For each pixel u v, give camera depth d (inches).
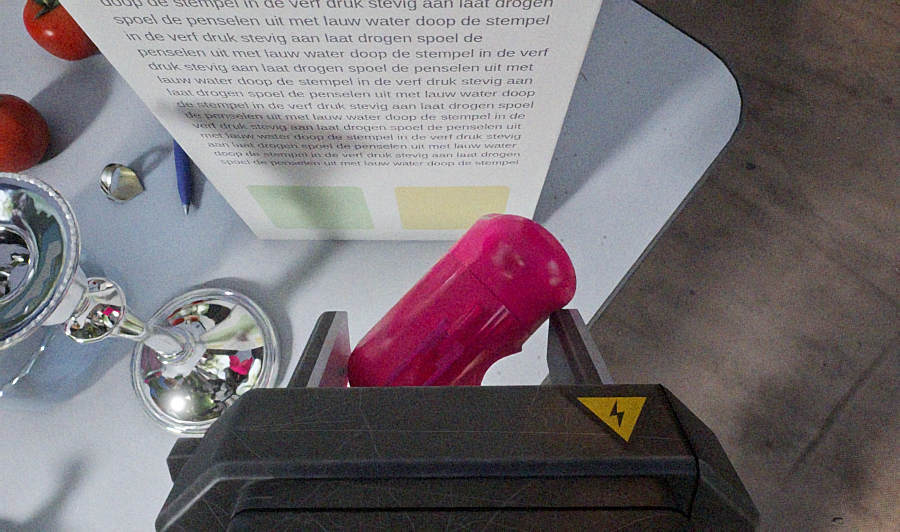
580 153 15.49
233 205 12.81
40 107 15.98
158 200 15.13
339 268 14.56
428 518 4.09
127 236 14.84
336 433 4.68
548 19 7.45
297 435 4.67
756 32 49.13
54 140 15.67
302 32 7.66
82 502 12.96
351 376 7.40
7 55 16.48
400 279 14.47
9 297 7.21
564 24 7.53
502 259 7.31
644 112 15.85
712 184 44.96
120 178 15.27
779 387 40.34
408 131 9.88
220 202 15.11
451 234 14.33
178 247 14.75
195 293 14.09
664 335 41.46
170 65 8.33
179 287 14.43
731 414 39.77
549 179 15.27
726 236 43.68
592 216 14.95
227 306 13.75
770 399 40.08
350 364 7.46
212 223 14.94
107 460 13.22
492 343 7.41
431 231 14.13
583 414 4.86
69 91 16.12
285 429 4.73
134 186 15.20
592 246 14.71
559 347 6.97
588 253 14.66
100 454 13.26
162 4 7.24
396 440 4.61
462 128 9.80
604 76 16.20
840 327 41.49
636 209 15.01
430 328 7.33
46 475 13.13
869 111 46.77
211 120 9.64
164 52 8.07
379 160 10.81
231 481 4.40
